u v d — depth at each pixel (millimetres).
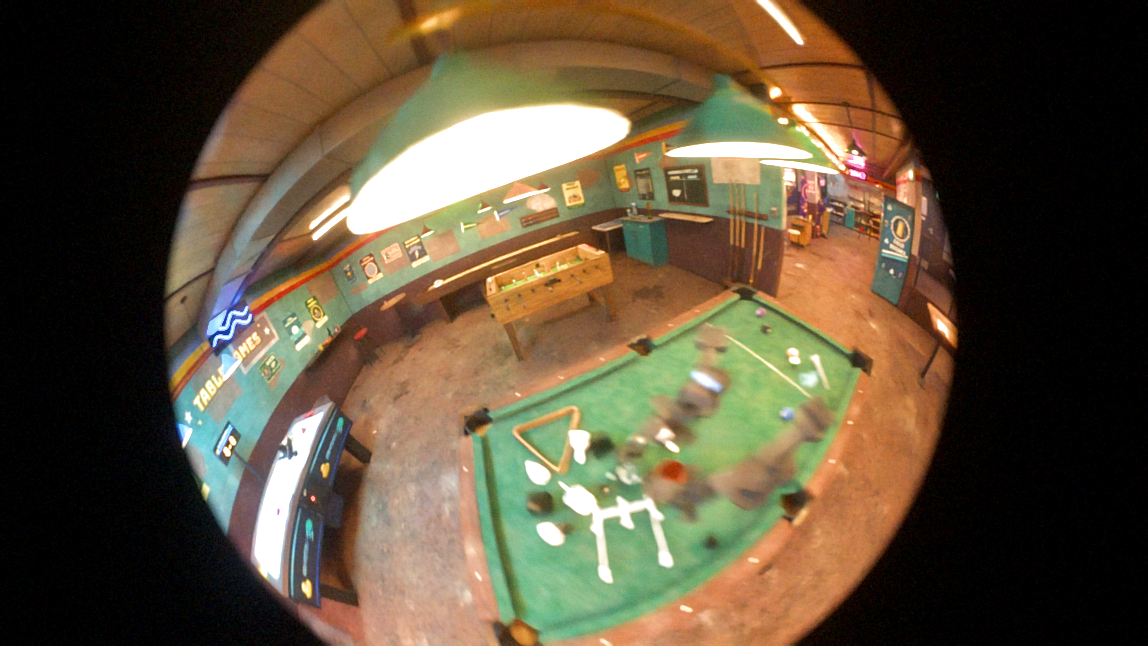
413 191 283
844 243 2767
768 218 1733
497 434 1028
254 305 1184
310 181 647
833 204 3907
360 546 809
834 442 352
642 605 269
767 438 589
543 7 113
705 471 614
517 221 4462
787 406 640
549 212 4555
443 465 1664
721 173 2061
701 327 651
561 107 111
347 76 290
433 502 1336
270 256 1198
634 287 3562
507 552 529
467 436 1036
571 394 1145
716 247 2752
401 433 2071
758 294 1282
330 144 542
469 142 199
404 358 3617
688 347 1174
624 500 634
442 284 3908
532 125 269
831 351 681
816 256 2742
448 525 1157
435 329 4304
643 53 759
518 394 1179
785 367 794
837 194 3470
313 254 2357
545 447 915
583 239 4388
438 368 3053
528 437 979
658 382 1047
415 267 4157
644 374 1119
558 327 3155
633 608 267
